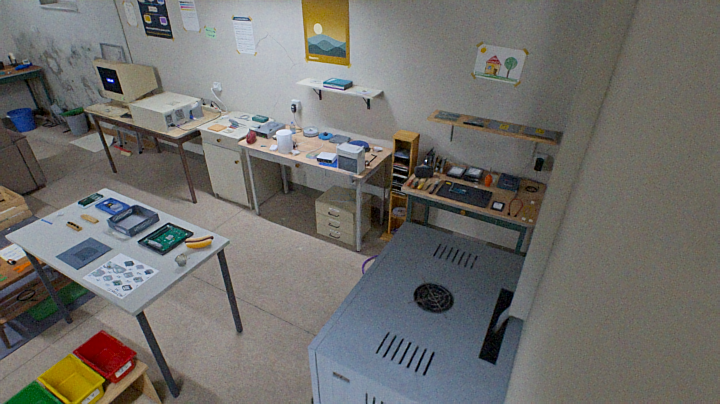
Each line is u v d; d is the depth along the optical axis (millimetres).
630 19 569
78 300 2743
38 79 5483
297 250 3234
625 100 393
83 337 2488
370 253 3209
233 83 3707
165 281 1882
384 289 1102
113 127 5106
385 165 3218
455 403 824
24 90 5569
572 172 711
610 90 564
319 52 3091
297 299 2781
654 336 146
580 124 666
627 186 269
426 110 2891
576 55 2270
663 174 195
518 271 1167
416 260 1206
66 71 5016
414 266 1183
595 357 220
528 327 790
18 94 5518
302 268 3052
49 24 4697
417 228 1345
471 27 2472
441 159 2876
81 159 4601
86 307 2698
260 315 2657
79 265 1960
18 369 2288
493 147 2779
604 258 275
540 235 801
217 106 3968
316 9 2926
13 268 2375
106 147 4160
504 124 2602
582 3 2139
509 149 2730
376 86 2995
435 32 2593
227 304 2736
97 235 2179
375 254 3199
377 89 3003
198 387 2213
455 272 1162
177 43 3814
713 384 99
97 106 3916
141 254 2047
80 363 1773
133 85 3880
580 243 415
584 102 647
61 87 5273
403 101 2946
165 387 2210
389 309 1041
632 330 173
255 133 3276
